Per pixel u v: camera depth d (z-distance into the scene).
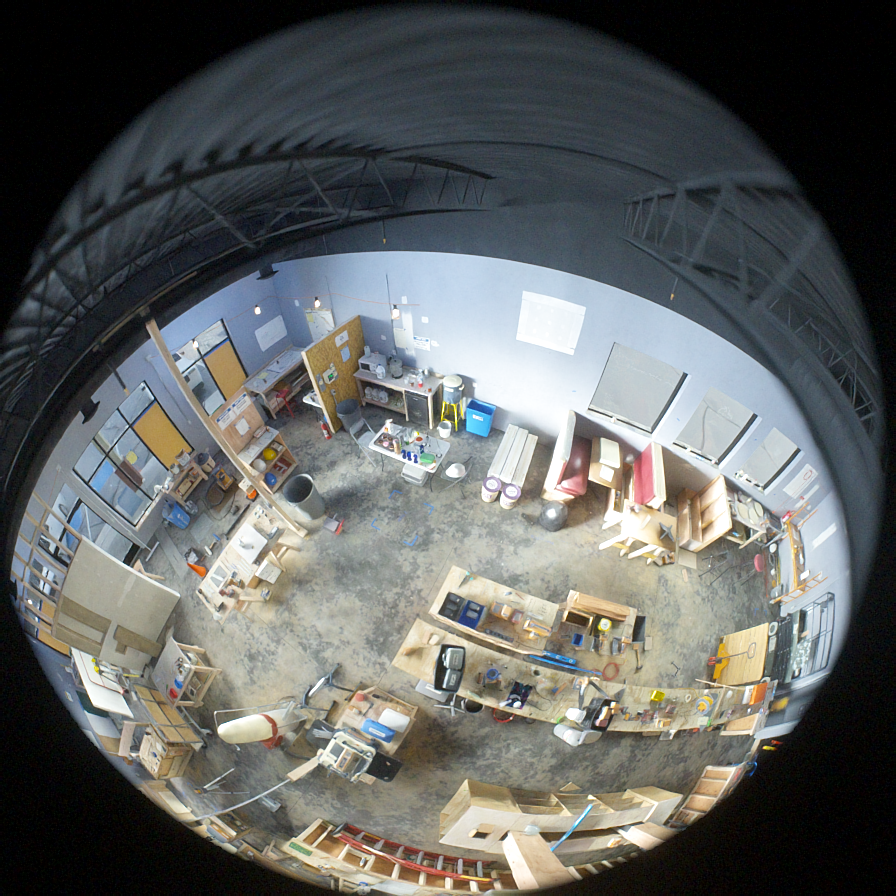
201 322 4.020
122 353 1.389
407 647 2.427
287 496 4.114
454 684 1.997
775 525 2.714
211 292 2.170
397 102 0.352
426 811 1.388
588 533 4.151
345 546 4.163
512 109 0.409
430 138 0.839
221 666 2.607
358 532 4.324
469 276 3.632
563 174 1.389
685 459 3.830
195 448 4.881
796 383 0.169
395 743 1.796
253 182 0.905
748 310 1.678
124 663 1.522
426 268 3.800
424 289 4.107
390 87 0.249
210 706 2.044
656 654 2.626
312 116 0.332
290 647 3.051
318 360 4.554
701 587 3.131
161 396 3.710
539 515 4.432
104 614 1.474
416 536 4.277
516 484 4.436
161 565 3.547
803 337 1.076
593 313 3.178
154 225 0.637
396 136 0.720
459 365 4.980
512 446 4.851
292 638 3.147
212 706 2.058
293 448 5.520
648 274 2.363
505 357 4.421
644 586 3.415
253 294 4.922
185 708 1.809
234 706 2.195
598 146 0.523
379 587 3.748
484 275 3.524
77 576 1.118
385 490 4.836
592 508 4.445
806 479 1.915
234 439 3.983
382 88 0.250
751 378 2.192
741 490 3.332
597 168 0.925
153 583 2.654
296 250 2.947
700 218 0.910
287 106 0.221
